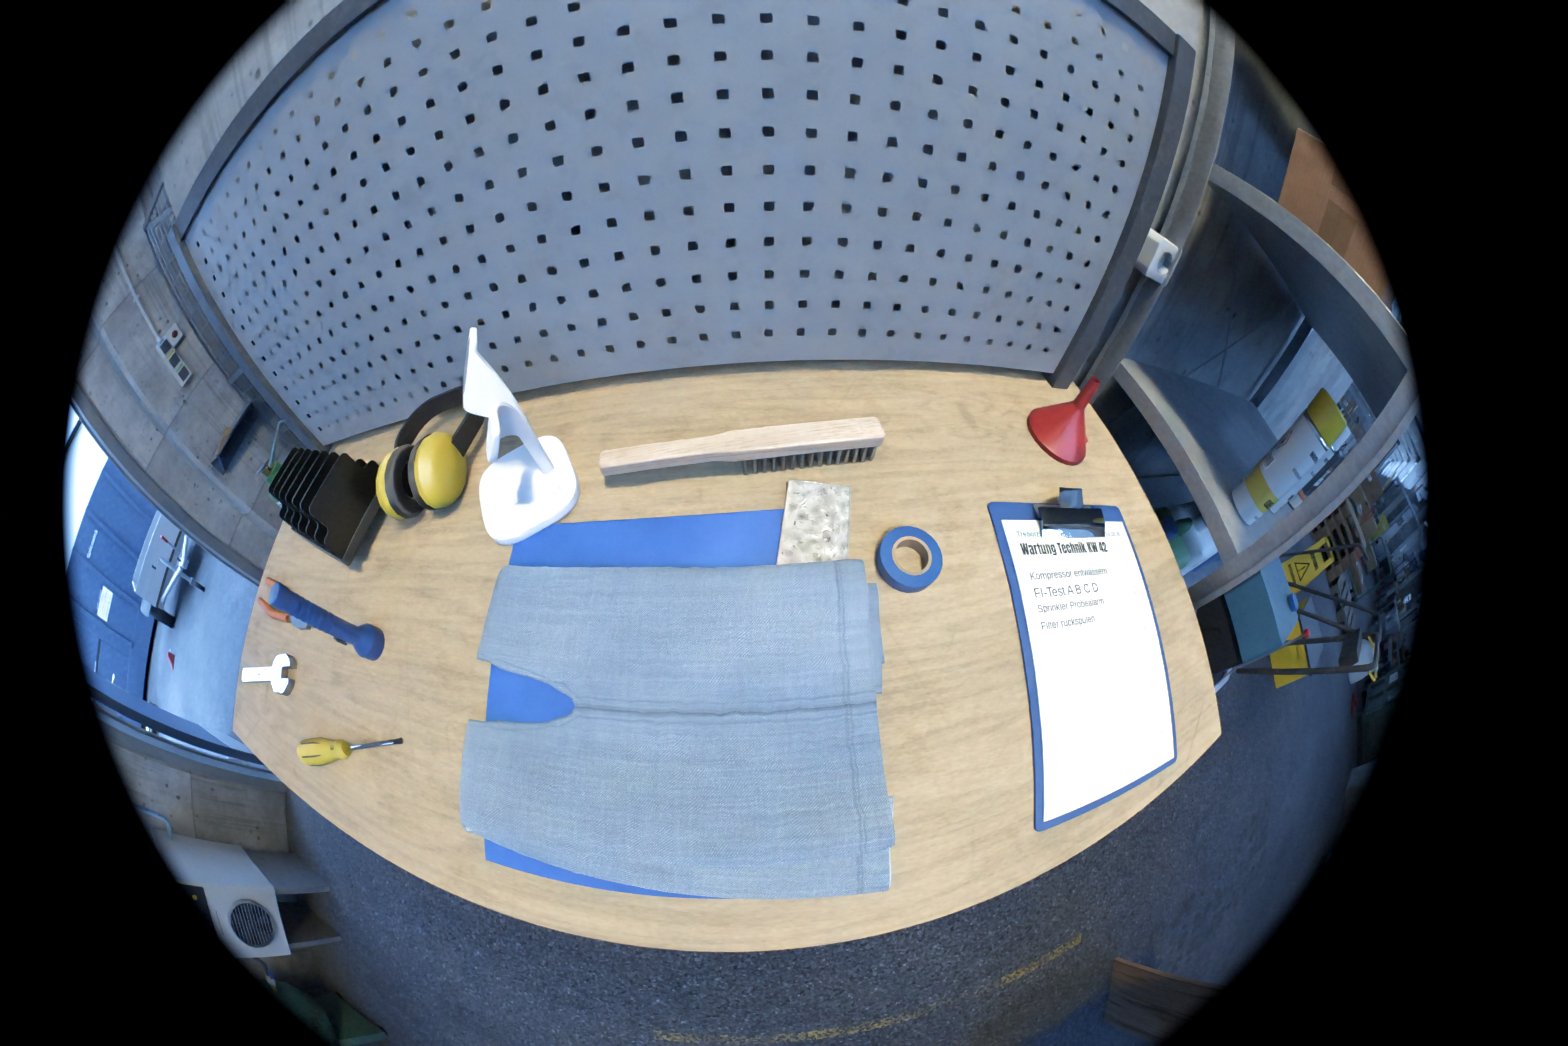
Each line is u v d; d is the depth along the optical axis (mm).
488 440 273
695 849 191
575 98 178
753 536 342
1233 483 275
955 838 192
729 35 147
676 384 466
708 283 361
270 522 863
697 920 169
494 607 290
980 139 208
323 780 175
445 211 232
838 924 163
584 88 172
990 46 118
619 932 158
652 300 372
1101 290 315
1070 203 237
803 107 207
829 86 188
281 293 199
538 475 376
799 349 441
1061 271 315
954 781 220
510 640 277
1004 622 287
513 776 216
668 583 307
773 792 221
